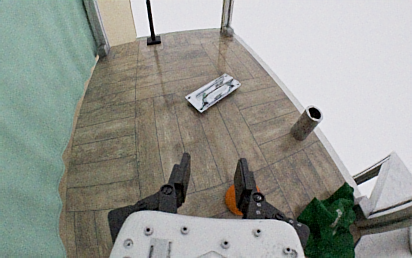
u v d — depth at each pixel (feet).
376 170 1.188
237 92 1.399
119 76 1.461
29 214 0.341
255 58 1.844
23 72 0.510
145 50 1.822
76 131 0.984
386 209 0.464
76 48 1.159
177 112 1.204
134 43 1.953
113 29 4.097
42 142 0.649
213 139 1.068
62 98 0.942
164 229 0.200
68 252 0.420
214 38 2.118
